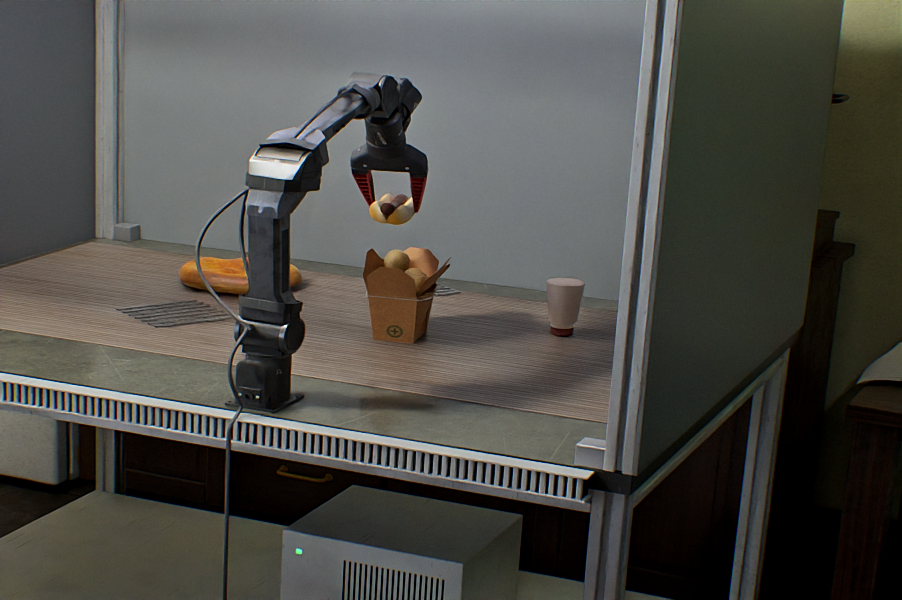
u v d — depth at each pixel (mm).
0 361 2832
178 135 3652
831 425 4154
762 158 2746
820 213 3910
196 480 4244
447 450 2502
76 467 4457
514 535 3311
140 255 3592
